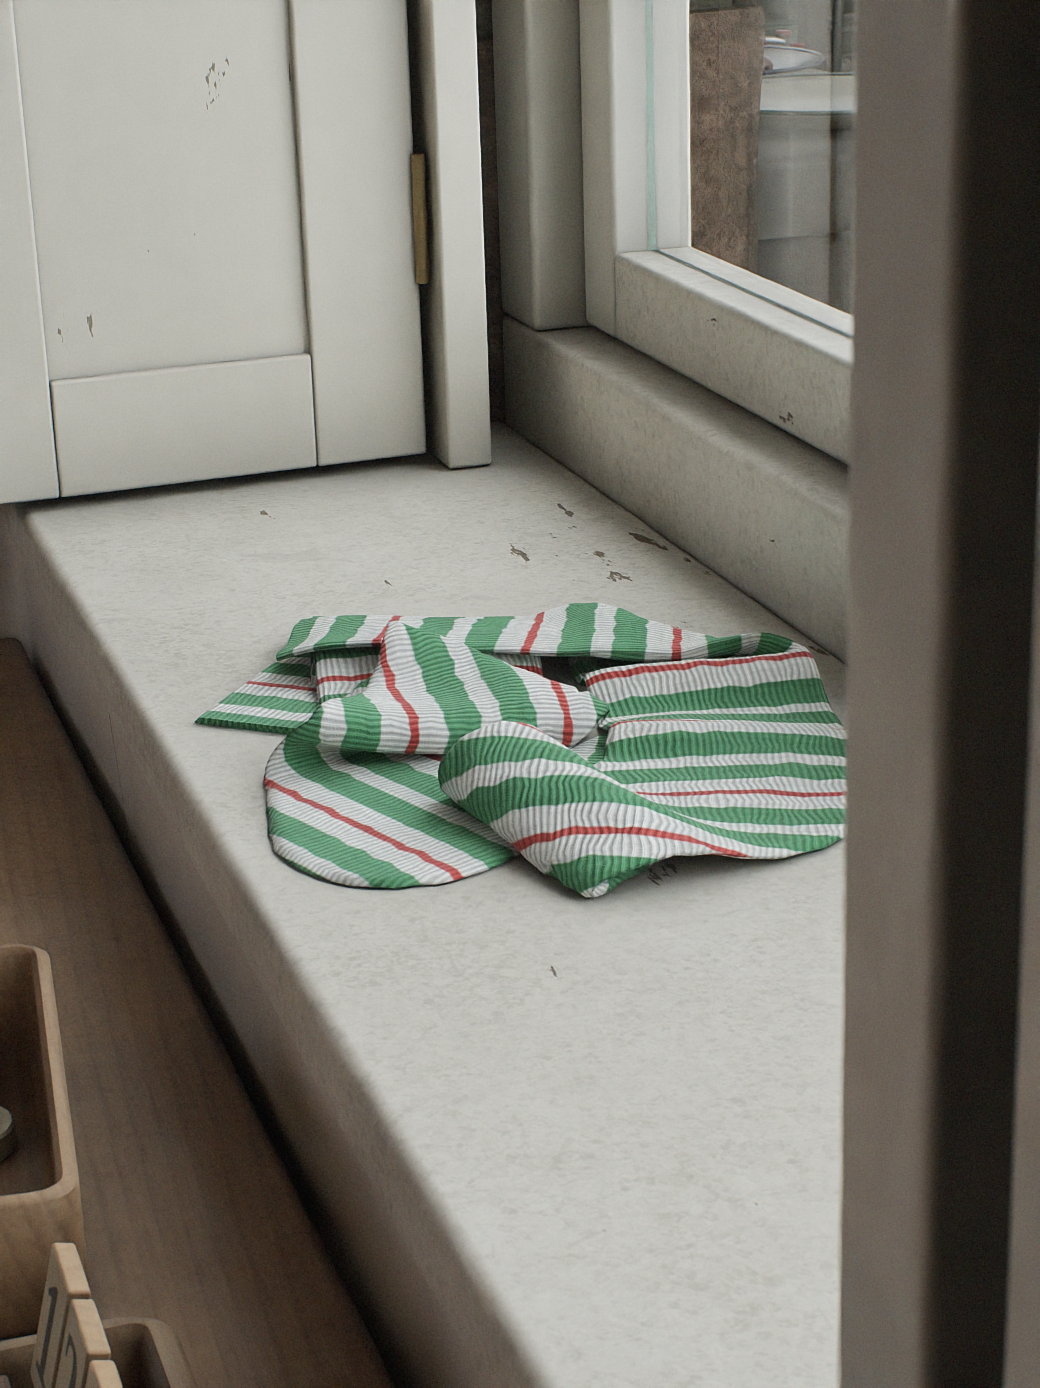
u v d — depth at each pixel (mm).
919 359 236
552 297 1271
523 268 1276
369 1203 746
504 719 885
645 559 1103
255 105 1177
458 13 1176
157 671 988
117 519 1186
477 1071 683
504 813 810
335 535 1151
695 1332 568
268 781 871
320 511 1188
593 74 1217
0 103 1134
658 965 738
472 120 1194
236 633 1028
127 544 1148
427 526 1160
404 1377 733
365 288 1218
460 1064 687
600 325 1256
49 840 1067
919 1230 263
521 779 814
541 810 803
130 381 1193
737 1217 612
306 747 878
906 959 256
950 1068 255
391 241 1215
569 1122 656
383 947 755
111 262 1177
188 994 931
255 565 1112
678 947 749
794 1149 640
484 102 1290
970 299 229
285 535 1153
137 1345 674
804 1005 712
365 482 1232
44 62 1139
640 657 946
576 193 1258
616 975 733
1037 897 227
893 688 251
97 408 1192
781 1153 639
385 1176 662
